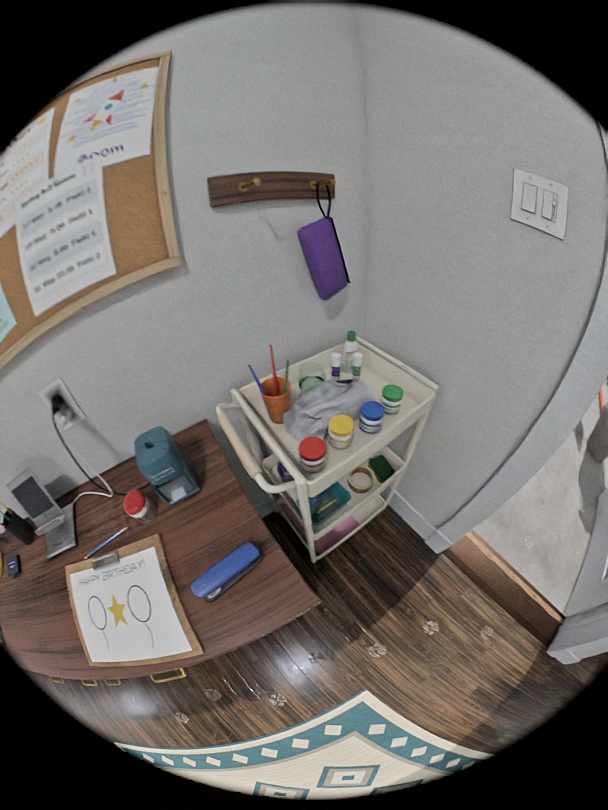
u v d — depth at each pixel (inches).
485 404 22.27
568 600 19.37
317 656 25.81
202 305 19.56
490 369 20.33
